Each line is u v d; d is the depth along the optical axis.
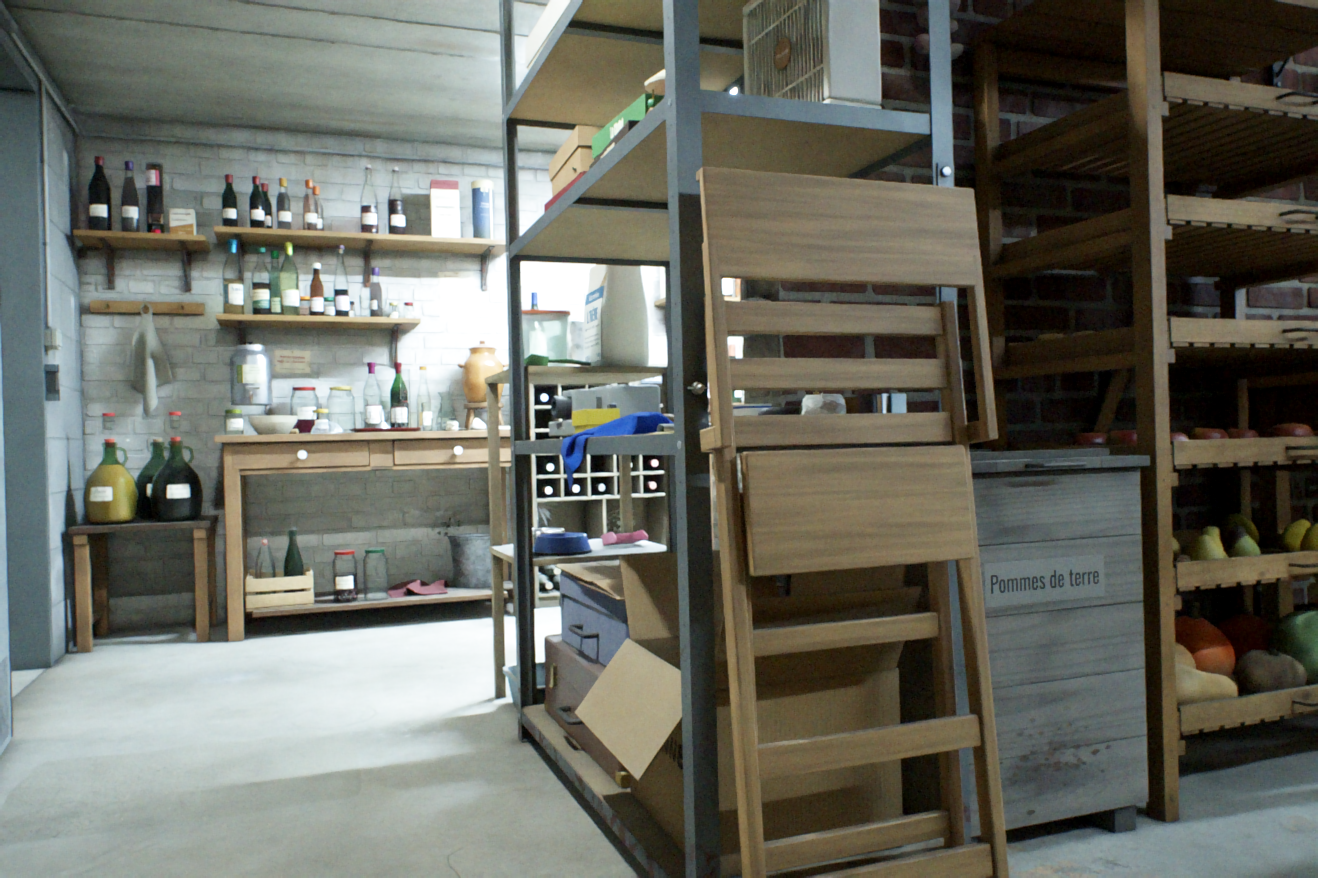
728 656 1.309
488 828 1.875
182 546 4.196
